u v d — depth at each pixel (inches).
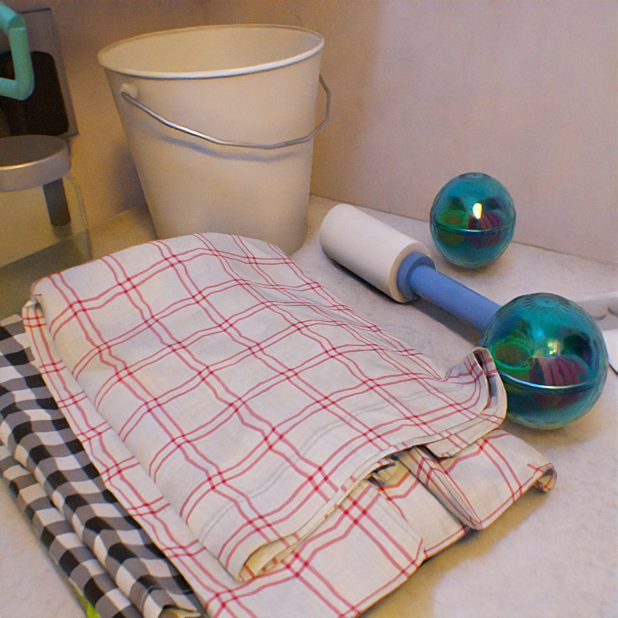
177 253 19.31
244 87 21.28
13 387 16.48
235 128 21.85
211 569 11.88
